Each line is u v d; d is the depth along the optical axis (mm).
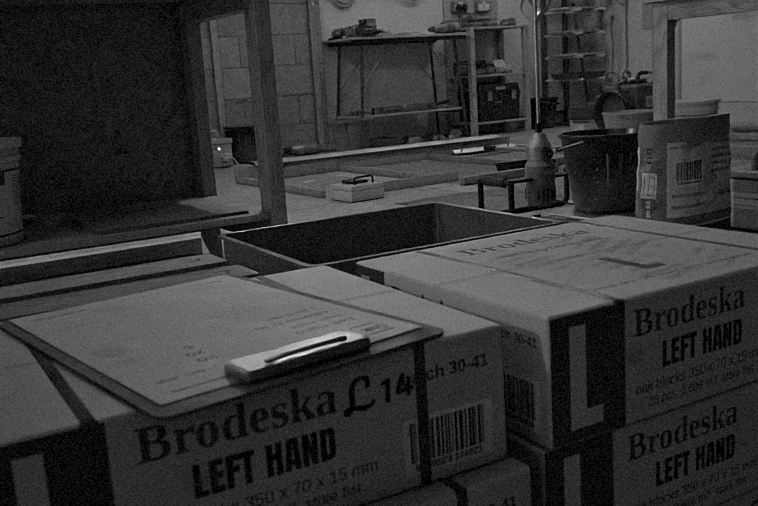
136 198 2780
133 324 725
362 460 624
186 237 3127
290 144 6864
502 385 678
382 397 625
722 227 2642
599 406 718
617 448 742
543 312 694
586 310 698
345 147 5683
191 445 559
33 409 553
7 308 958
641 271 806
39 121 2604
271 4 6636
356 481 624
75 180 2679
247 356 592
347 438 616
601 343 710
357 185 4061
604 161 2948
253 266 1179
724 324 784
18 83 2562
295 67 6798
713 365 784
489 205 3693
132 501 545
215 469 570
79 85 2648
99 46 2662
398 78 7462
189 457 560
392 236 1415
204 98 2776
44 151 2623
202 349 643
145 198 2795
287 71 6769
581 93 8520
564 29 8249
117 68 2698
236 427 573
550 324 680
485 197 3929
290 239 1327
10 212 2114
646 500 769
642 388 741
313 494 608
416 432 644
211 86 6481
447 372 650
